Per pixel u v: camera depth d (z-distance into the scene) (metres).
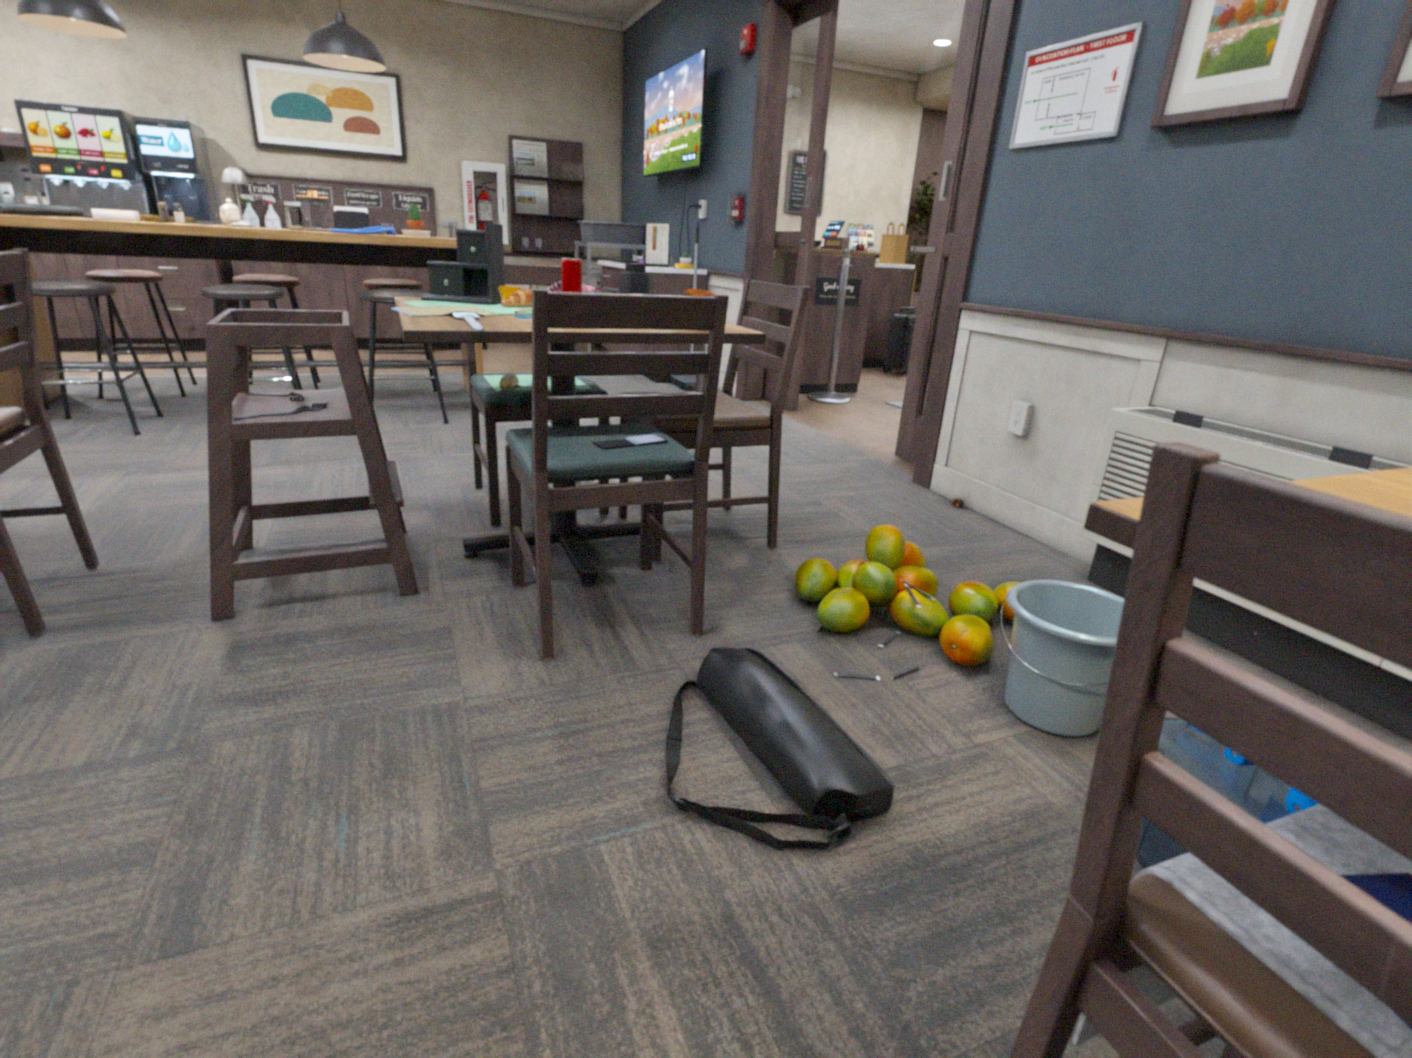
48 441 1.936
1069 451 2.559
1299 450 1.788
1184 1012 1.012
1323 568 0.374
